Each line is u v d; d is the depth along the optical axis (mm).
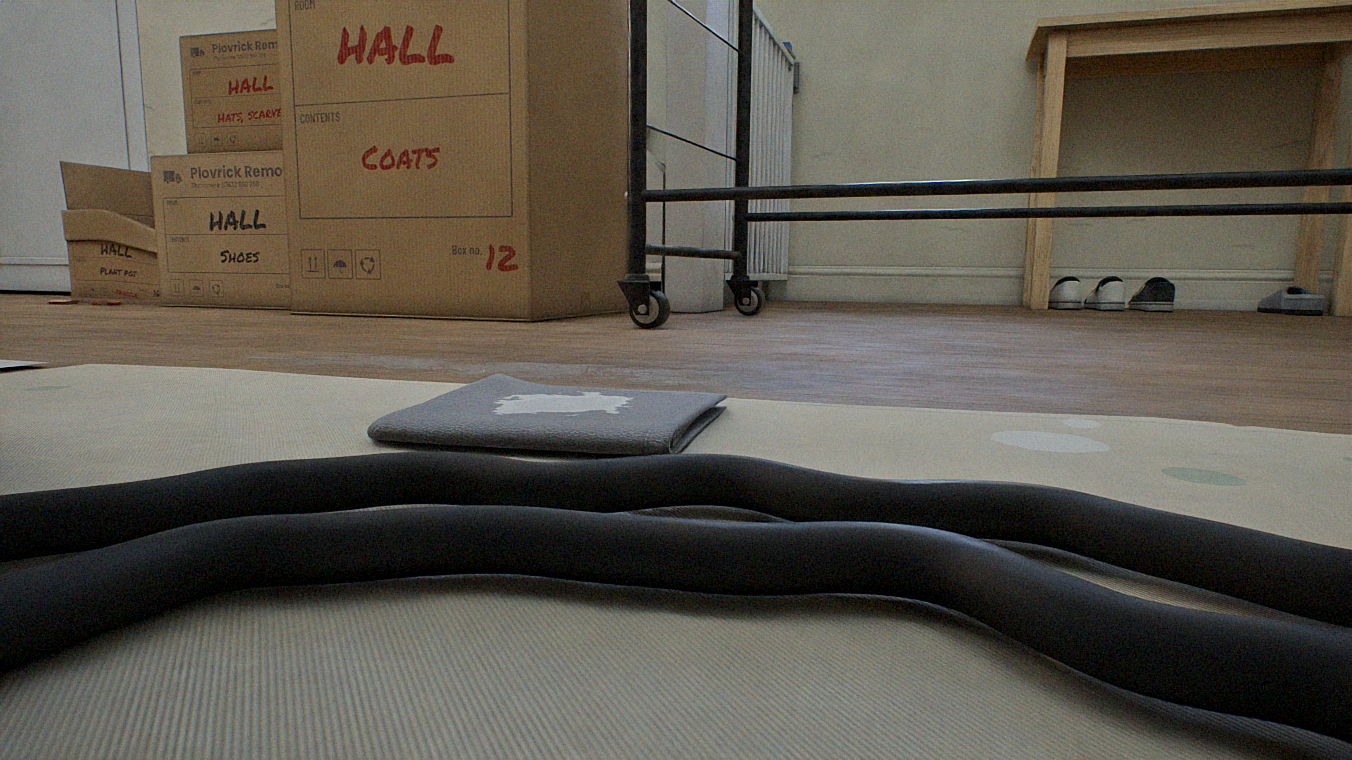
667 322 1454
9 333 1040
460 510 222
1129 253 2501
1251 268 2411
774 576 204
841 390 622
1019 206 2575
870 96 2665
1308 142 2330
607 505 276
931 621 202
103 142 2252
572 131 1517
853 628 197
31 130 2325
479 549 217
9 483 319
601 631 194
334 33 1443
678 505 292
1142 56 2345
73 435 407
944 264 2664
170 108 2168
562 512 221
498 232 1398
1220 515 295
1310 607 197
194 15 2106
